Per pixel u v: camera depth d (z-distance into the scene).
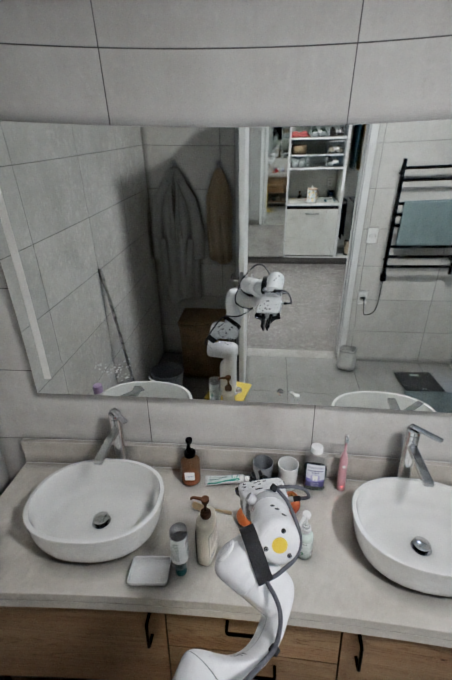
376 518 1.395
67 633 1.340
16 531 1.396
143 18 1.007
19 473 1.616
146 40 1.024
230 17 0.992
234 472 1.598
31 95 1.099
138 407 1.528
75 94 1.087
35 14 1.026
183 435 1.571
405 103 1.037
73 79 1.074
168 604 1.202
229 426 1.533
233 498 1.490
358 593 1.210
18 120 1.127
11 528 1.407
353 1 0.964
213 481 1.550
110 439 1.414
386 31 0.981
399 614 1.167
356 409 1.450
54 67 1.067
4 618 1.325
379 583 1.236
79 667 1.417
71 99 1.093
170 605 1.203
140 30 1.017
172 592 1.210
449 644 1.157
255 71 1.031
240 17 0.990
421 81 1.016
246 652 0.677
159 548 1.326
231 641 1.294
